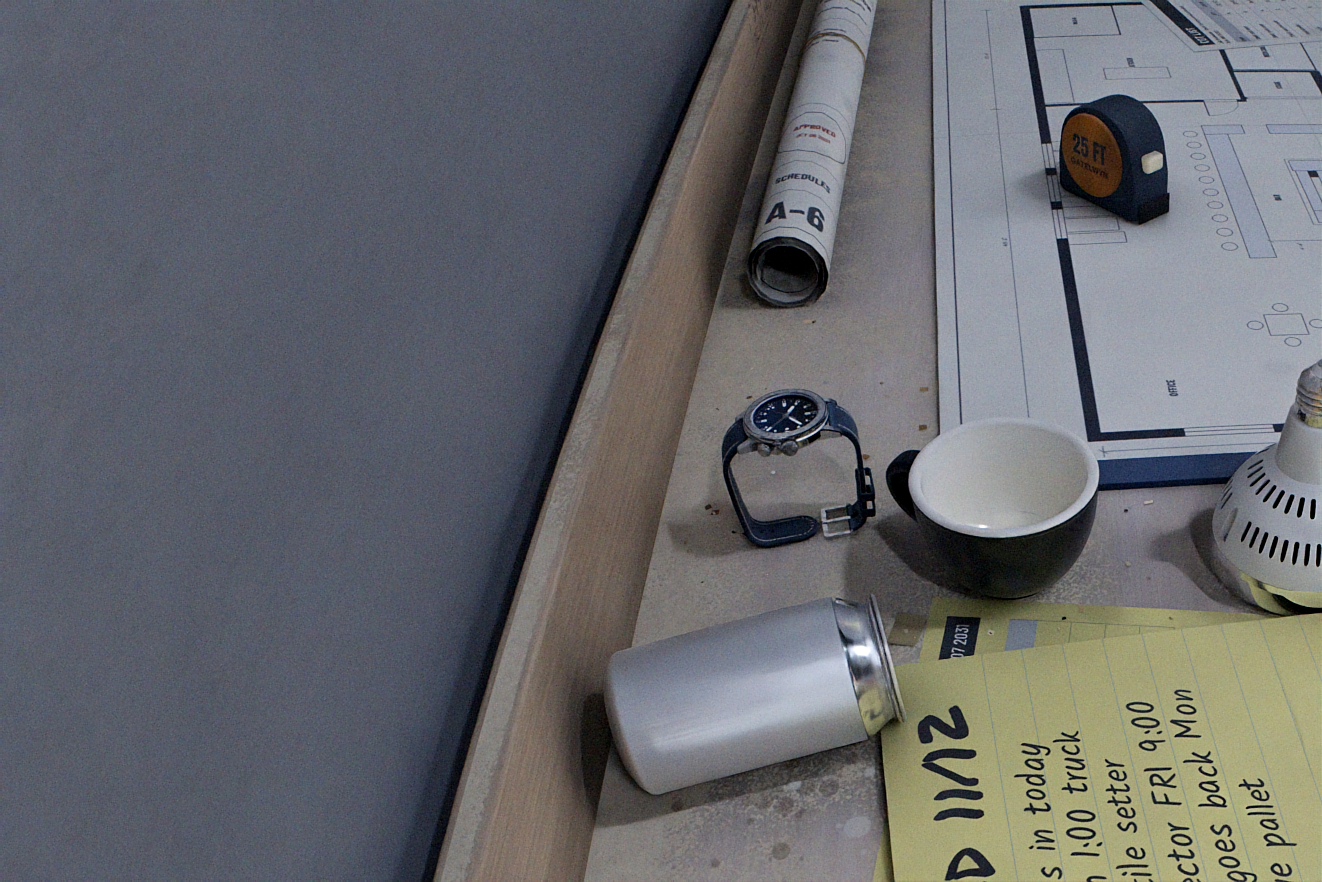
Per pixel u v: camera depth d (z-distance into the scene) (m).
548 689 0.503
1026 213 0.853
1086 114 0.805
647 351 0.645
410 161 0.451
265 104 0.350
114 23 0.280
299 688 0.384
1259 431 0.711
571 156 0.632
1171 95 0.975
